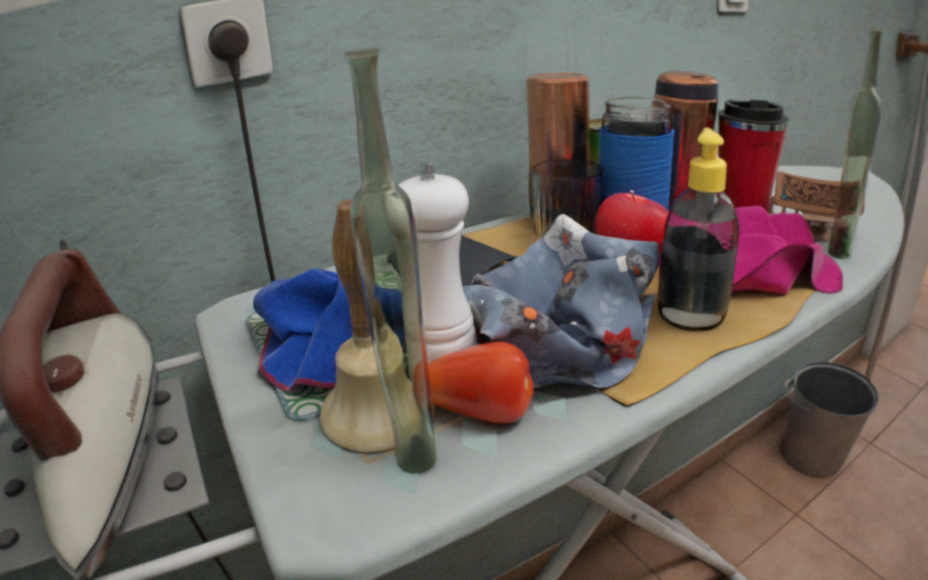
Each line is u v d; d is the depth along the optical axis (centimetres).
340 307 45.2
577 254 50.7
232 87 55.2
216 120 55.6
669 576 118.5
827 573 112.2
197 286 61.2
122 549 67.7
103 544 30.4
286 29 55.6
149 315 59.4
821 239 62.0
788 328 47.3
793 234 59.3
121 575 30.0
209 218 59.2
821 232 62.1
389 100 64.6
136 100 50.7
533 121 63.5
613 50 77.8
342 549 30.8
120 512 33.0
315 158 62.8
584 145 63.8
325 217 66.2
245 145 56.0
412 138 67.9
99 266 54.6
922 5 123.9
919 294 214.3
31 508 34.2
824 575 111.9
